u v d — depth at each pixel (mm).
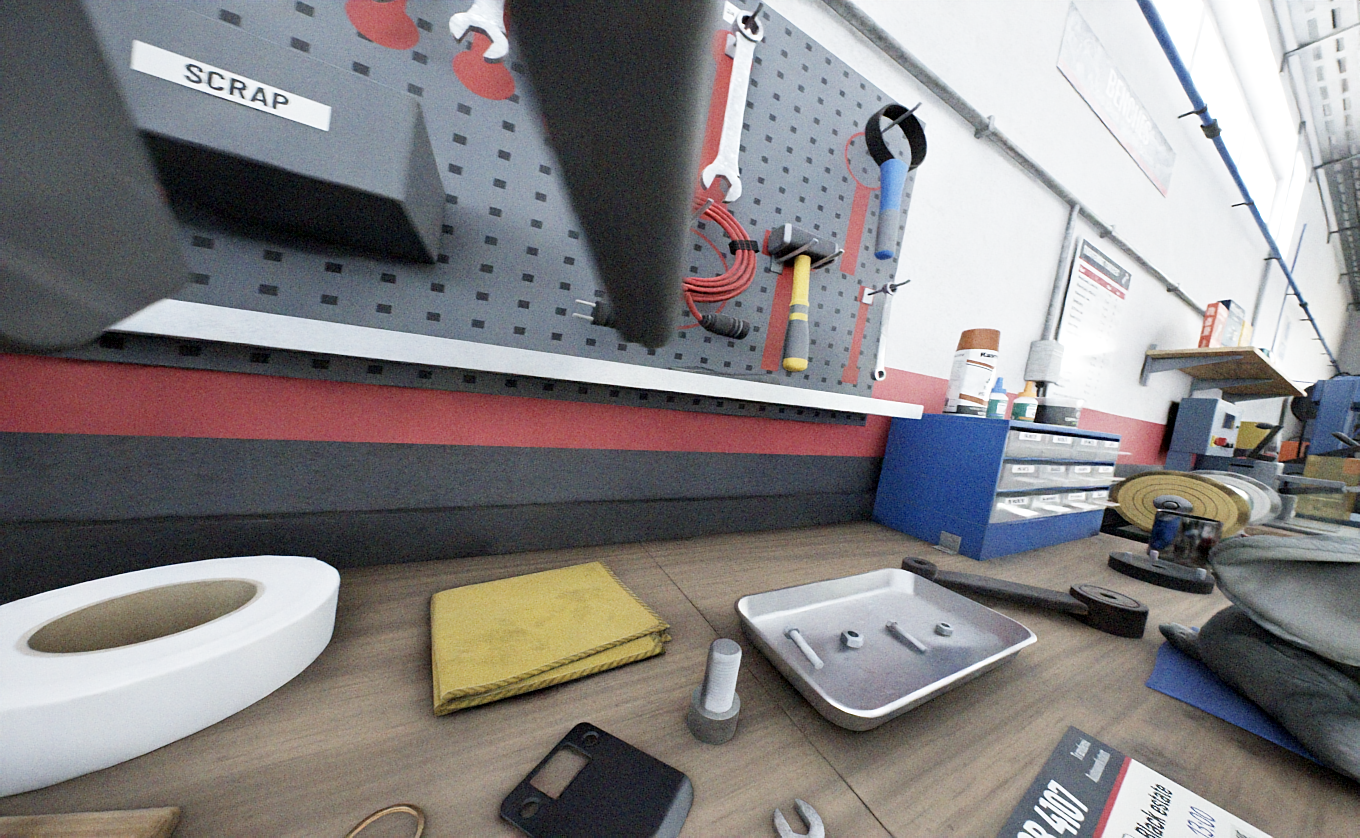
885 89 664
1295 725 260
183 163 218
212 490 343
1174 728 273
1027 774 224
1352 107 2081
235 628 220
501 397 443
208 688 199
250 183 235
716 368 535
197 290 302
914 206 737
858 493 728
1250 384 1751
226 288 309
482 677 242
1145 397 1519
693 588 404
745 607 334
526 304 413
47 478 300
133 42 185
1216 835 199
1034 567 575
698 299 445
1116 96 1068
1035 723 264
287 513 359
